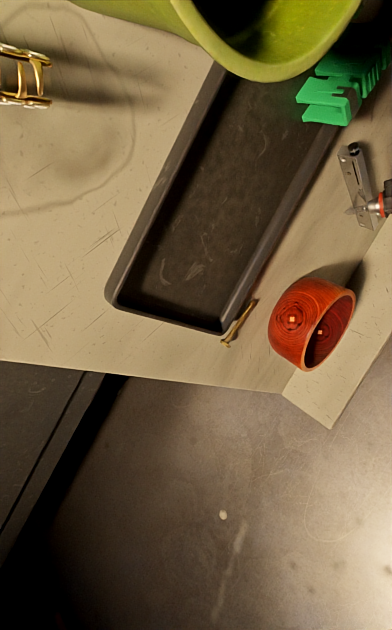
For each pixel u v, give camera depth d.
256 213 0.323
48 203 0.200
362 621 0.473
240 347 0.424
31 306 0.221
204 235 0.291
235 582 0.577
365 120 0.384
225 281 0.338
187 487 0.664
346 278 0.551
